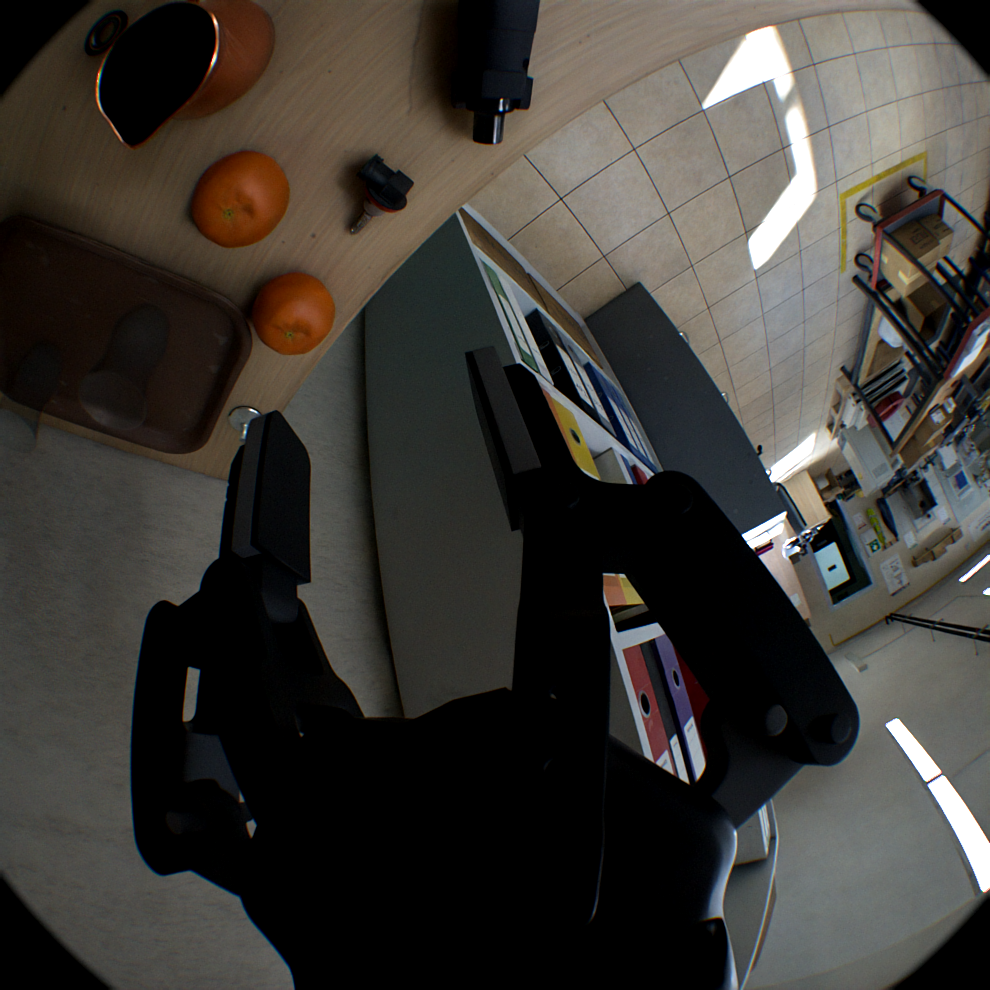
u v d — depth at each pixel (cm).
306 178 18.2
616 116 76.6
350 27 10.0
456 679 42.6
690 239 120.1
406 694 47.1
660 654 44.0
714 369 197.5
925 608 336.0
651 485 6.2
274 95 12.3
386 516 58.3
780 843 124.5
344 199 20.6
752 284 143.6
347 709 6.6
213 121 11.8
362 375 76.8
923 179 69.5
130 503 31.1
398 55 12.6
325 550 52.0
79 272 14.1
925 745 105.5
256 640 5.3
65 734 14.0
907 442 165.2
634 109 74.4
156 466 35.6
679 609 6.9
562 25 12.0
